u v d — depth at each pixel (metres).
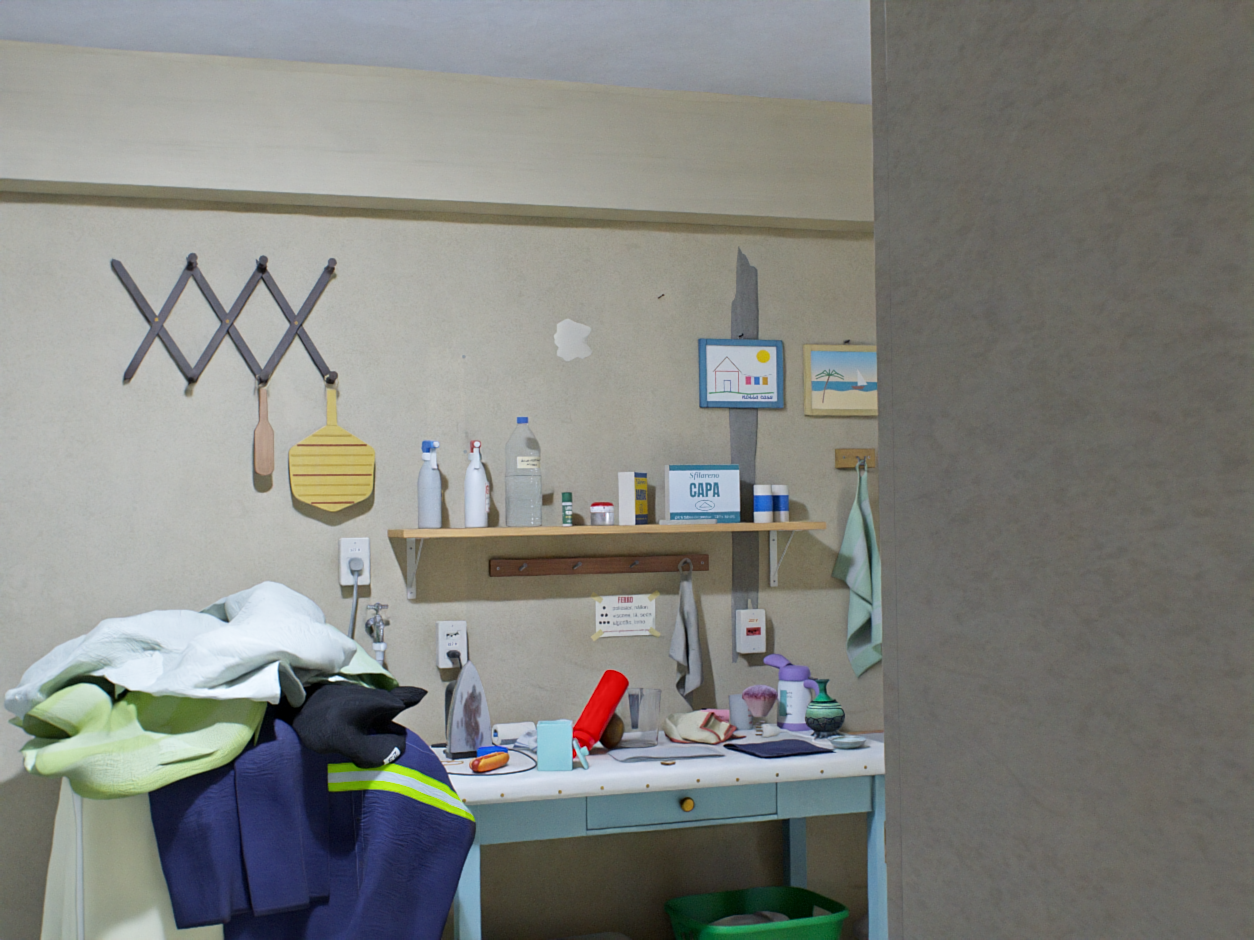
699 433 4.576
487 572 4.360
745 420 4.620
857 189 4.582
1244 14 0.467
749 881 4.589
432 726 4.299
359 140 4.111
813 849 4.656
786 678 4.452
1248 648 0.467
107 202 4.060
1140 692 0.513
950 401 0.617
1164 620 0.502
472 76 4.207
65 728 3.307
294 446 4.147
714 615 4.577
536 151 4.265
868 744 4.171
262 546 4.164
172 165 3.958
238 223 4.166
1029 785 0.570
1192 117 0.488
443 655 4.270
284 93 4.053
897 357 0.655
